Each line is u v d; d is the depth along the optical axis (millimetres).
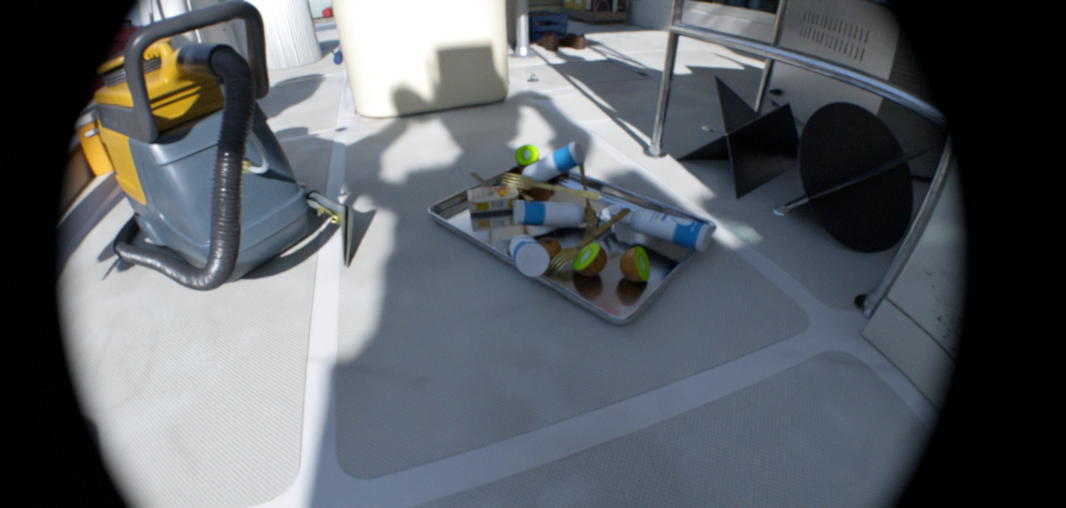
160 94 476
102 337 550
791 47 1172
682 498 364
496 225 761
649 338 527
